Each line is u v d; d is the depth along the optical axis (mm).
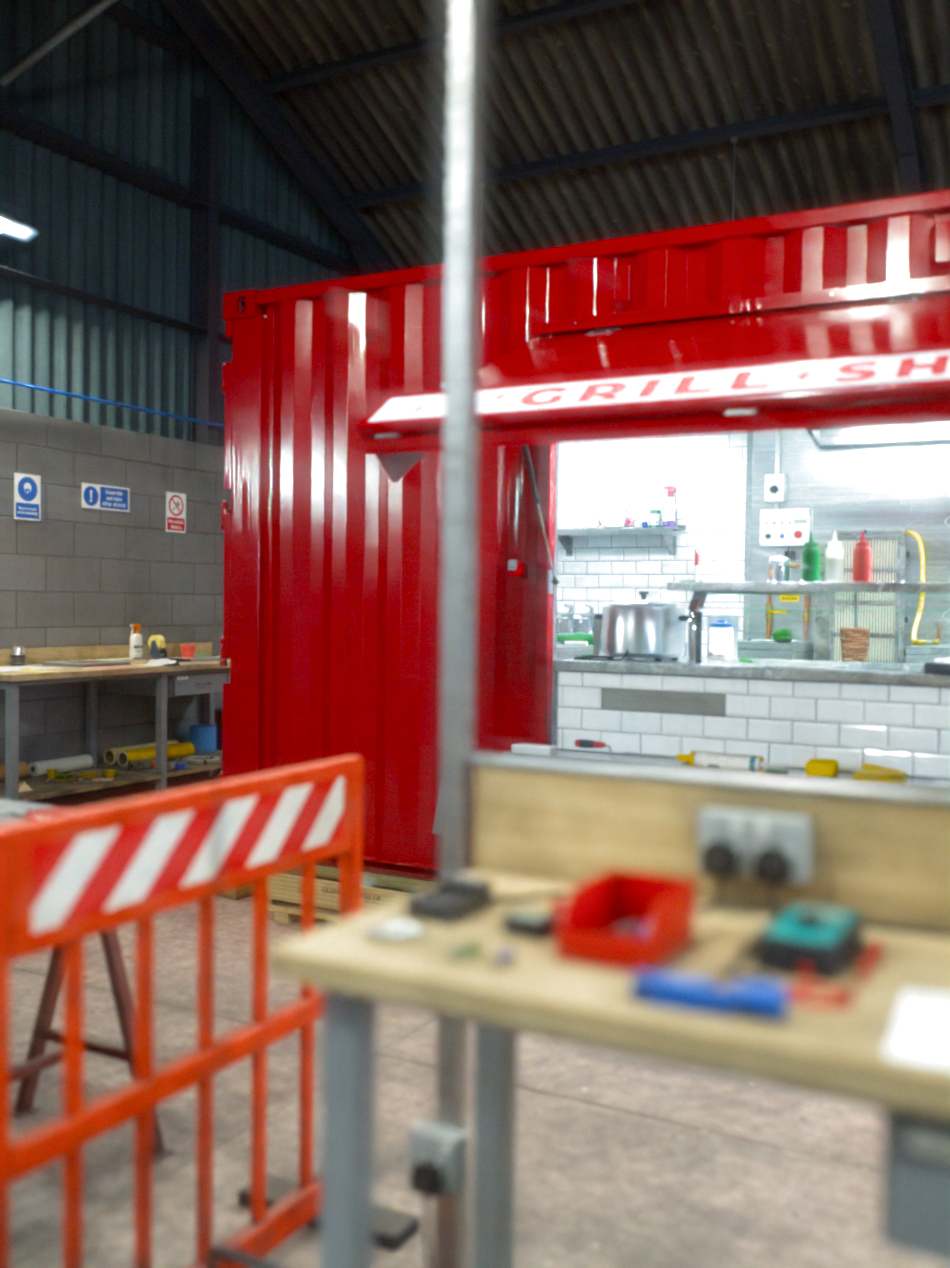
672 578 6731
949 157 8421
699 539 6650
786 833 1579
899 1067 1076
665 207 9474
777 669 3955
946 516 6014
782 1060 1125
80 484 7666
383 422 3425
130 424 8338
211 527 8767
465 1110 1881
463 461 1831
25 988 3988
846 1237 2478
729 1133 2962
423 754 4849
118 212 8240
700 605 4129
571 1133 2951
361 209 10323
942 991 1291
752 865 1602
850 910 1468
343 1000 1432
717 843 1599
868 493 6197
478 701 4718
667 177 9156
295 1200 2398
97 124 8023
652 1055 1190
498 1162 1777
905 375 2770
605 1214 2560
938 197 3821
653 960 1357
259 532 5196
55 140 7512
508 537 4604
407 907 1560
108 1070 3305
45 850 1787
